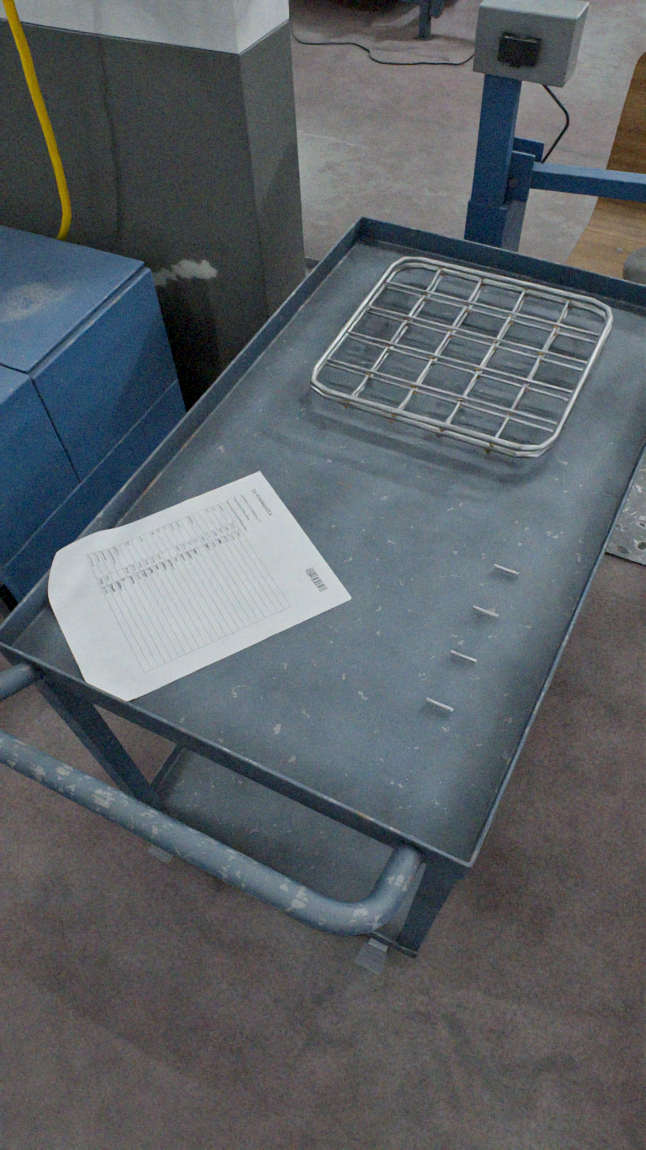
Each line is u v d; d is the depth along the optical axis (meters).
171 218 1.400
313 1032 1.254
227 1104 1.198
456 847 0.681
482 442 0.913
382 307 1.106
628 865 1.378
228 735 0.750
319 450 0.956
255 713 0.762
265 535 0.885
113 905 1.384
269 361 1.053
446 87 3.093
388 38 3.403
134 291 1.263
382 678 0.777
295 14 3.612
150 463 0.919
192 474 0.944
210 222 1.366
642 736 1.514
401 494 0.911
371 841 1.277
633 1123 1.157
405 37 3.403
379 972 1.200
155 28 1.109
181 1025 1.268
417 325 1.051
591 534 0.865
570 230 2.476
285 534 0.885
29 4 1.171
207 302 1.531
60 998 1.298
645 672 1.591
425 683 0.772
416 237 1.162
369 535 0.879
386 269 1.092
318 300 1.121
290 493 0.920
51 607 0.844
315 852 1.271
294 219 1.426
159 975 1.315
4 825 1.475
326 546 0.873
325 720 0.754
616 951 1.298
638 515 1.812
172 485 0.935
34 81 1.059
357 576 0.848
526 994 1.269
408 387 0.983
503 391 0.999
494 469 0.925
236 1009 1.279
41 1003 1.294
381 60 3.267
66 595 0.849
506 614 0.812
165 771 1.353
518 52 1.246
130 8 1.100
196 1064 1.233
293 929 1.348
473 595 0.827
